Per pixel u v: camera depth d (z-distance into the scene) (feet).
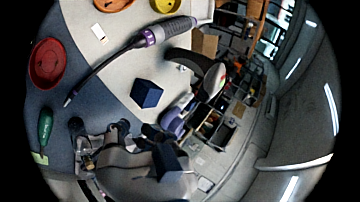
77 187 0.265
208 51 3.024
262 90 8.120
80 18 0.165
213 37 2.548
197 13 1.659
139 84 0.663
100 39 0.325
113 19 0.312
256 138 6.909
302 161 1.411
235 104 8.960
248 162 5.882
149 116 1.123
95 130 0.551
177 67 1.029
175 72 1.062
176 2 0.474
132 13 0.366
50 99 0.182
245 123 7.825
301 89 4.565
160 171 0.176
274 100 8.062
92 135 0.522
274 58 12.096
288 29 6.379
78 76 0.315
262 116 7.977
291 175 1.824
